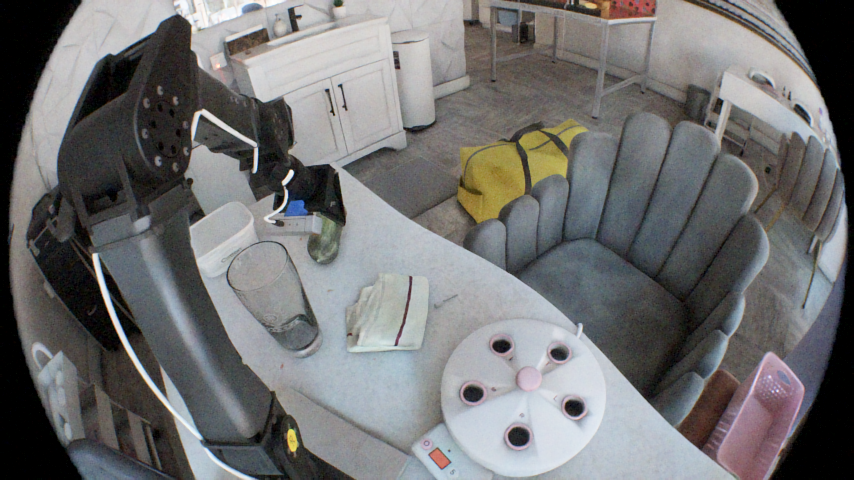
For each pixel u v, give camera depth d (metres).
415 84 2.307
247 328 0.512
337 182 0.588
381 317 0.492
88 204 0.148
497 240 0.831
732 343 1.107
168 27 0.158
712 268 0.689
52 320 0.923
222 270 0.599
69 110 1.157
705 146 0.644
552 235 0.977
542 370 0.355
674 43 2.533
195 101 0.228
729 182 0.611
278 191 0.493
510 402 0.334
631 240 0.917
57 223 0.815
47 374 0.569
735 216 0.612
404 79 2.283
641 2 2.430
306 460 0.287
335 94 1.861
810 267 1.249
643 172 0.806
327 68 1.748
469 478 0.311
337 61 1.764
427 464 0.328
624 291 0.831
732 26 1.893
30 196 0.938
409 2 2.314
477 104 2.822
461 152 1.704
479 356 0.377
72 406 0.530
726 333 0.539
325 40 1.646
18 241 0.705
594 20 2.026
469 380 0.358
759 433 0.478
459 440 0.316
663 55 2.705
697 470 0.287
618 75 3.234
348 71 1.833
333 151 2.059
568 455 0.289
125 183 0.145
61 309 1.064
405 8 2.323
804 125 1.048
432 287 0.546
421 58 2.203
